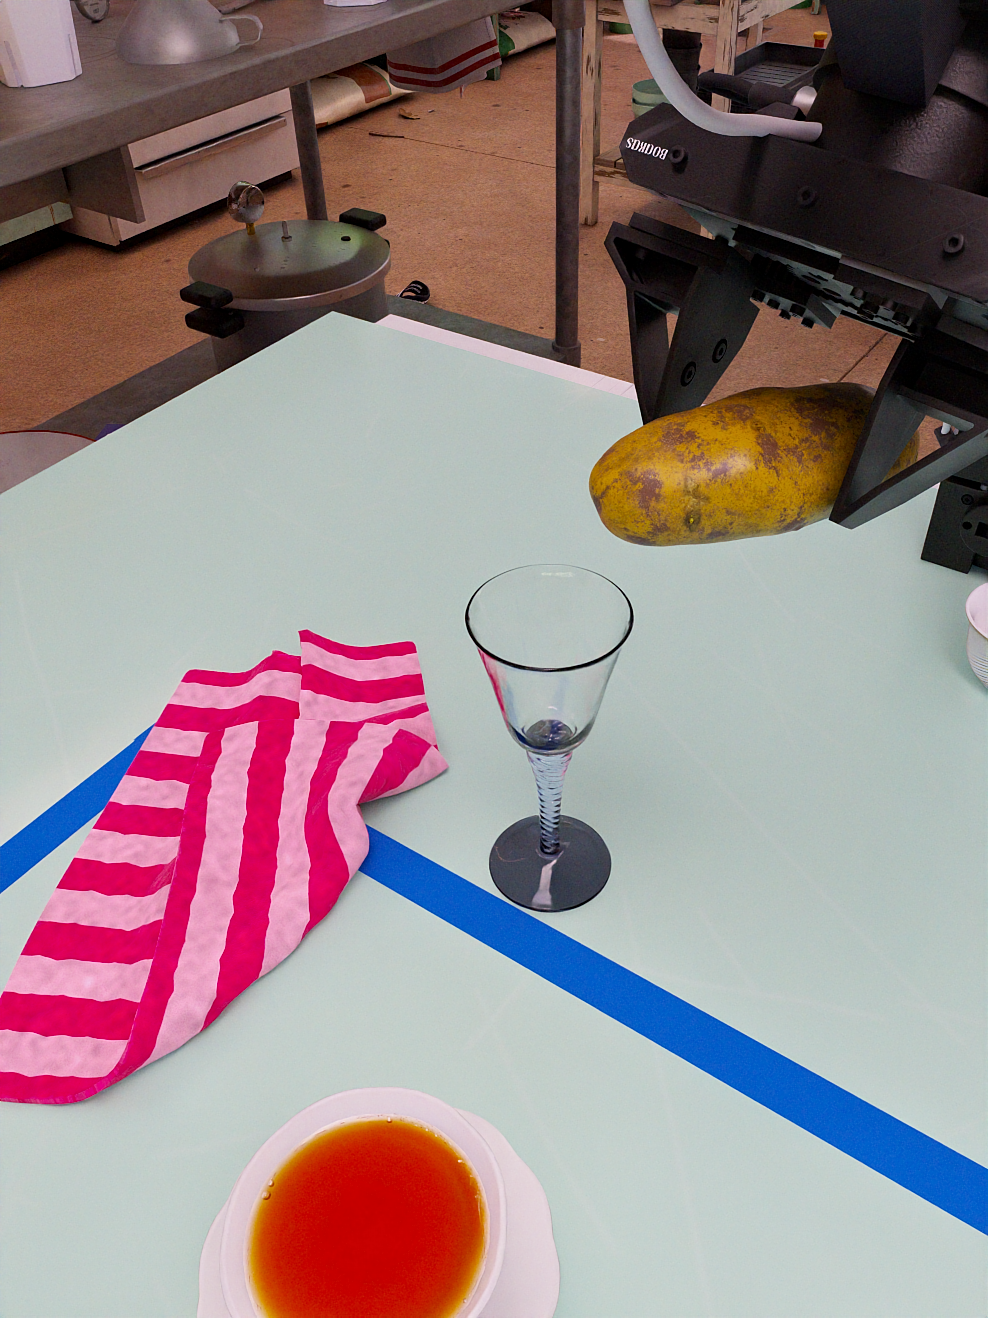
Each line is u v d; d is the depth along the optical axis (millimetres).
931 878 596
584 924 580
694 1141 494
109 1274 459
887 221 261
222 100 1207
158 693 722
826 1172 482
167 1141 500
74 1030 539
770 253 298
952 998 543
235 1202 420
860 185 265
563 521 855
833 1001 543
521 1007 545
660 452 305
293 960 569
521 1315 431
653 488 303
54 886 609
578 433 952
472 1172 435
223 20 1245
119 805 646
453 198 3451
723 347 337
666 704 701
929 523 787
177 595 799
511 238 3195
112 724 702
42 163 1066
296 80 1279
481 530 849
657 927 578
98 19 1377
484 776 660
